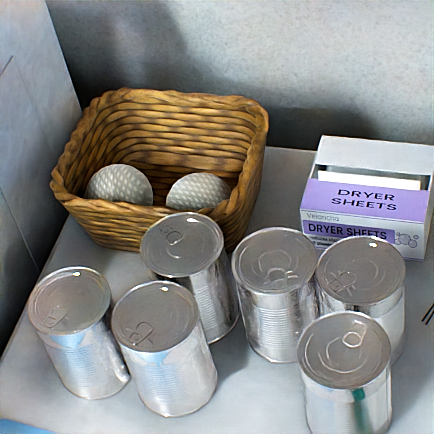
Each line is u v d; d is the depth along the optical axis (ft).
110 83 4.287
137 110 3.555
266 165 3.604
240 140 3.503
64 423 2.999
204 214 3.068
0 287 3.341
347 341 2.632
